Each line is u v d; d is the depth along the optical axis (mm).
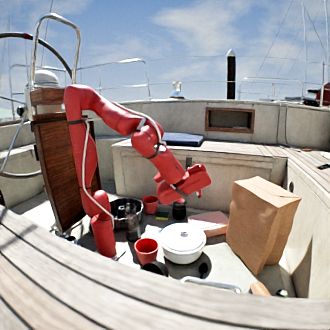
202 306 191
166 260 763
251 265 663
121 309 187
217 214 1001
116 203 1144
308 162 795
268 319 160
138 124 521
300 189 689
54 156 732
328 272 371
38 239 300
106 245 724
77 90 516
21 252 259
